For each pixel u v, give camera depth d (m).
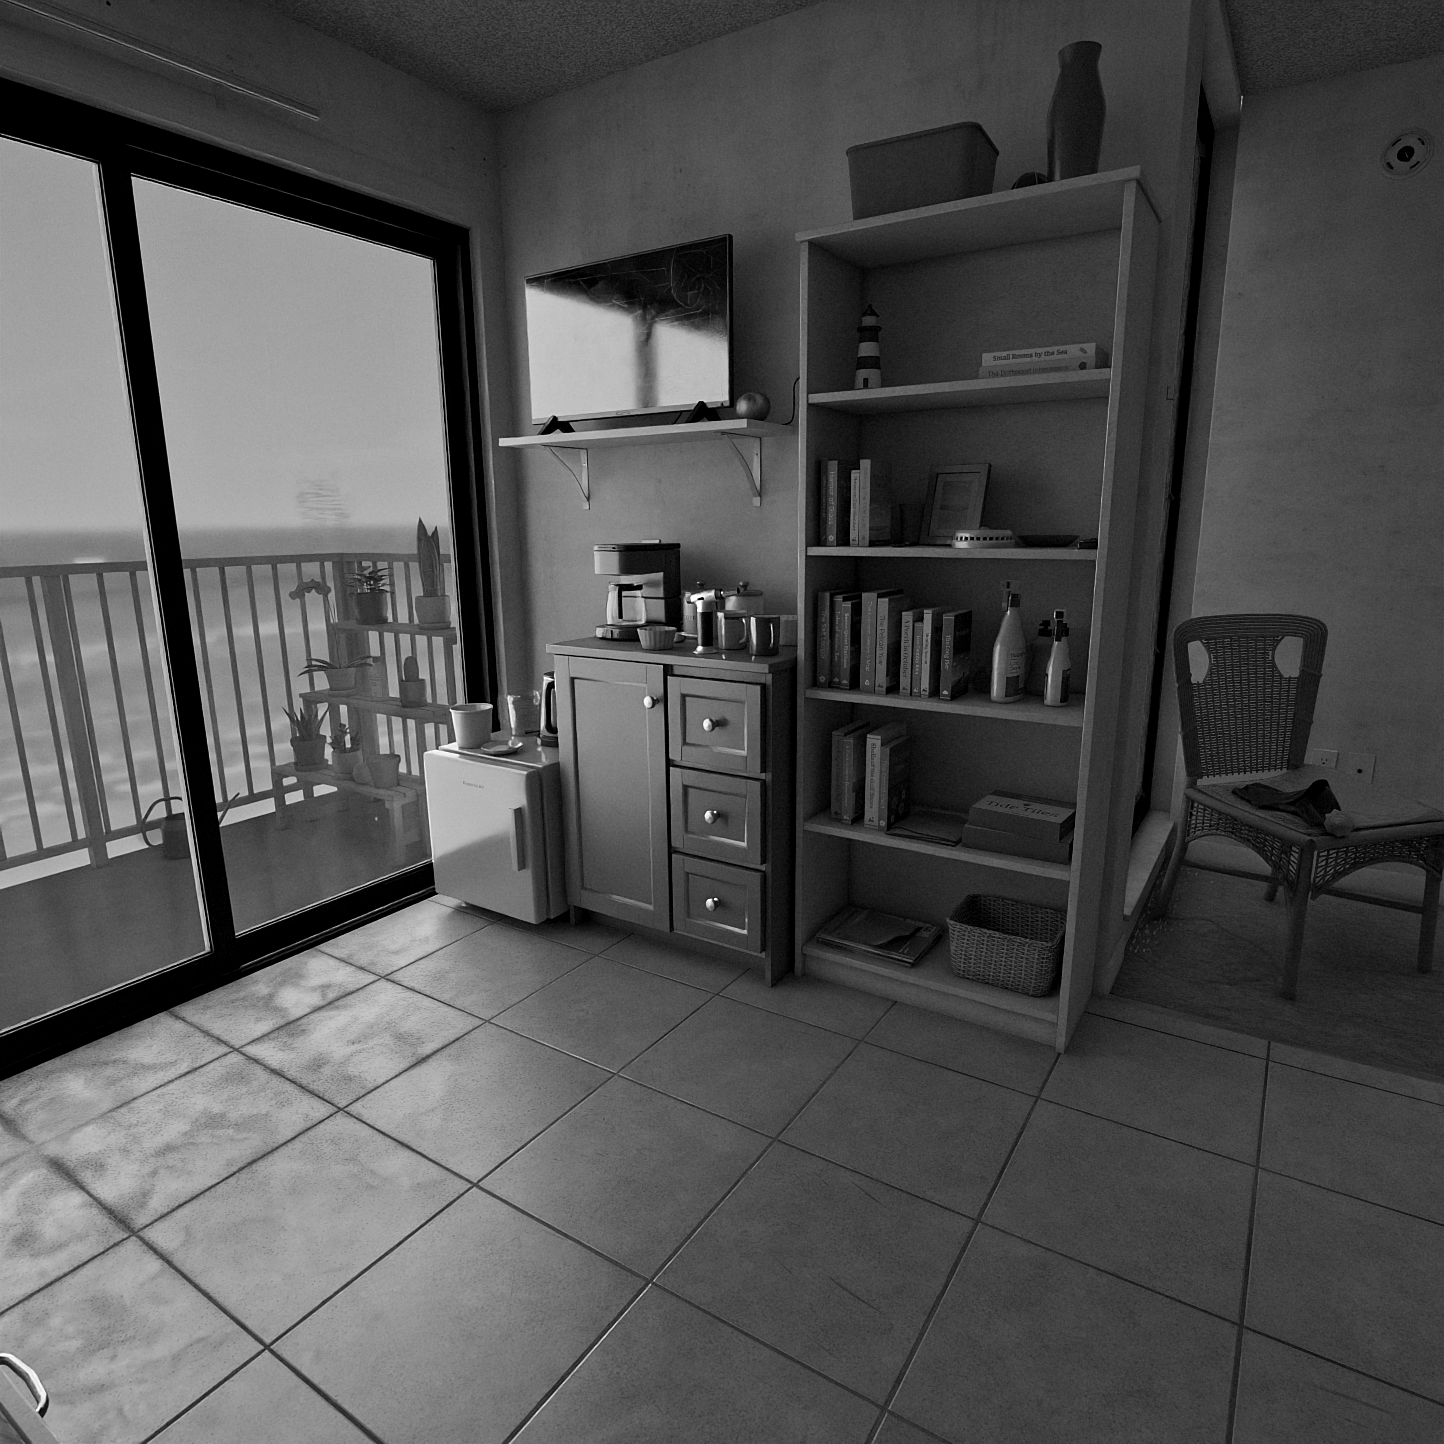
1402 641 2.717
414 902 2.922
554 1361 1.293
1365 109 2.518
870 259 2.136
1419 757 2.750
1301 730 2.671
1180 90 1.824
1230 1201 1.584
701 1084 1.940
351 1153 1.730
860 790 2.293
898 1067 1.993
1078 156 1.757
